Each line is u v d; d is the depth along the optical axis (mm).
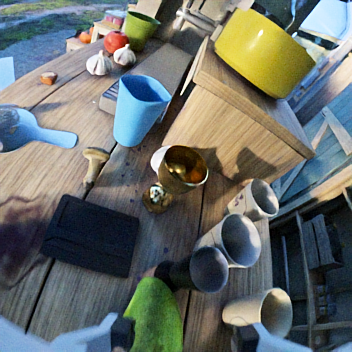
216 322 187
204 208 287
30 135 216
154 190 230
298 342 905
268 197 275
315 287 907
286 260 1528
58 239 166
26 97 247
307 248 1087
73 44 1255
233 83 247
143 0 536
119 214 213
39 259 149
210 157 324
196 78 225
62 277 151
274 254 1503
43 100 261
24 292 123
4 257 130
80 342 50
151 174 279
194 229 257
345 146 1047
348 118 1166
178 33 686
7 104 202
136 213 232
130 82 240
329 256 896
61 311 131
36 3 2528
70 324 127
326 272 1069
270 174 325
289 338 995
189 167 220
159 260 209
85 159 241
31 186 185
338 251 1011
